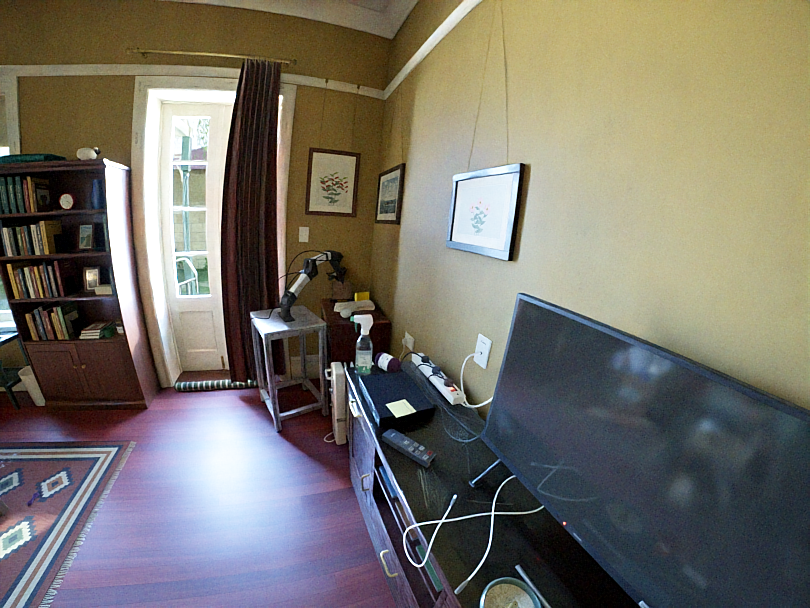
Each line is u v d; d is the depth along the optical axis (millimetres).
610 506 369
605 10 422
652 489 308
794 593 127
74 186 1215
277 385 2042
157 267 1757
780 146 228
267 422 1797
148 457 1242
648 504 309
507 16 707
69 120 1081
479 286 1027
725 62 262
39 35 808
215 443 1501
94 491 918
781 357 253
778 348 257
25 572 496
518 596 352
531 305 570
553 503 486
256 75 1431
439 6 1093
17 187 907
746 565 174
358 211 2167
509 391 635
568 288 668
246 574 827
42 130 1015
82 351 1325
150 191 1545
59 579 536
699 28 278
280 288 2100
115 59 1082
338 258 2098
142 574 684
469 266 1079
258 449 1541
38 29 792
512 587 370
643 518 311
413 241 1551
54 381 1261
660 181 421
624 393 374
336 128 1881
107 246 1268
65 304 1268
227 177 1622
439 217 1274
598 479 400
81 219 1300
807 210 212
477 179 974
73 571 582
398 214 1698
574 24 505
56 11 802
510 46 728
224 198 1645
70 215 1255
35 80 892
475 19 861
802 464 151
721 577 194
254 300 1954
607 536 362
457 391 1034
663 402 313
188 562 798
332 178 1990
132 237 1506
